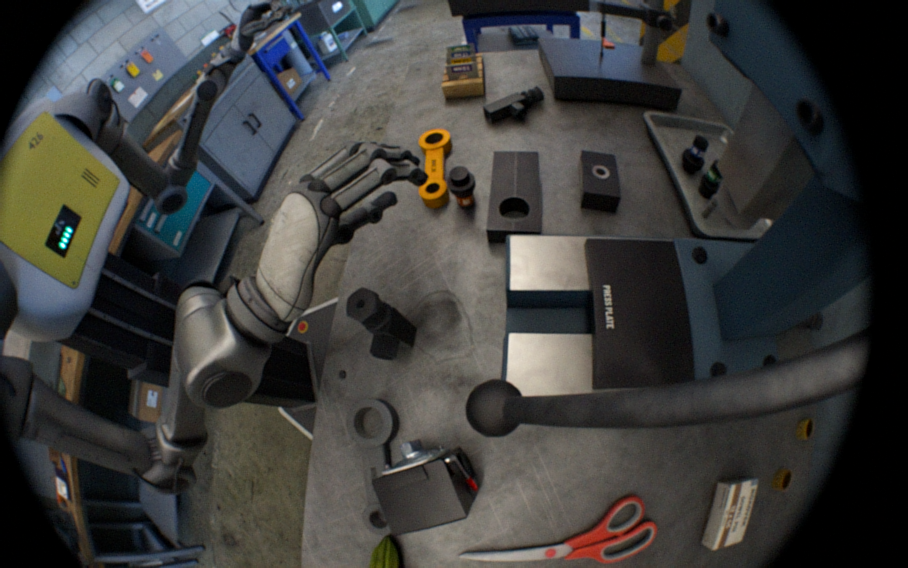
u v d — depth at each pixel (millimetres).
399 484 198
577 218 353
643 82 354
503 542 227
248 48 452
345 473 299
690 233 298
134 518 946
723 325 193
